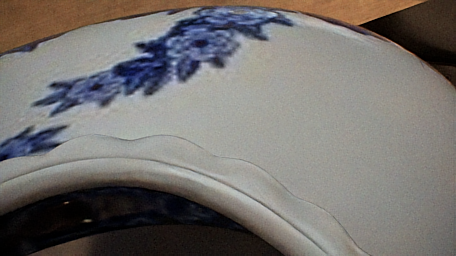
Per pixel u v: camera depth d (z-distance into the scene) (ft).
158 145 0.331
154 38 0.473
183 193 0.326
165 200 0.350
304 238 0.319
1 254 0.351
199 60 0.450
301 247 0.317
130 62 0.457
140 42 0.472
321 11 1.489
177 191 0.326
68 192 0.333
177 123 0.410
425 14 4.142
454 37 4.152
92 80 0.450
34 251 0.359
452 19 4.148
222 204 0.322
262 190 0.324
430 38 4.148
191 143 0.340
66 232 0.355
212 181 0.324
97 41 0.483
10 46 1.474
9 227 0.346
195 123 0.409
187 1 1.481
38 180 0.329
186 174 0.325
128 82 0.442
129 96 0.431
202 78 0.436
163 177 0.325
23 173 0.330
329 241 0.320
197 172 0.325
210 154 0.340
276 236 0.319
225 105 0.419
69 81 0.455
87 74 0.456
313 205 0.333
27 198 0.330
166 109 0.419
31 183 0.329
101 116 0.422
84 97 0.438
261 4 1.485
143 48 0.466
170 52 0.459
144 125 0.411
